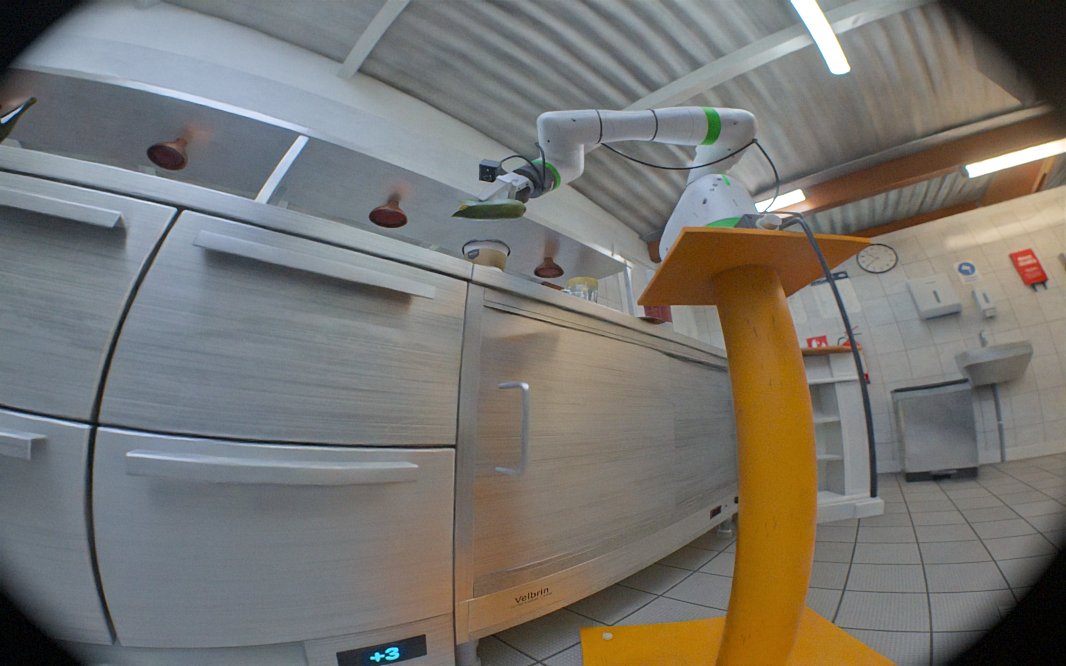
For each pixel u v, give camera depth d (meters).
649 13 0.959
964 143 0.978
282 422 0.321
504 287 0.579
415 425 0.415
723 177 0.525
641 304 0.663
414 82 1.493
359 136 1.312
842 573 0.545
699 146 0.771
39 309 0.185
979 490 0.743
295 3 0.905
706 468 0.957
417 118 1.567
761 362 0.422
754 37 0.962
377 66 1.368
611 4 0.947
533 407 0.566
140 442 0.226
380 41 1.214
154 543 0.195
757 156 1.712
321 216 2.829
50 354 0.187
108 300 0.235
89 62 0.516
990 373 1.067
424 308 0.473
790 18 0.788
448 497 0.408
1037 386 0.904
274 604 0.234
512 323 0.592
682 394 0.961
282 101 1.096
